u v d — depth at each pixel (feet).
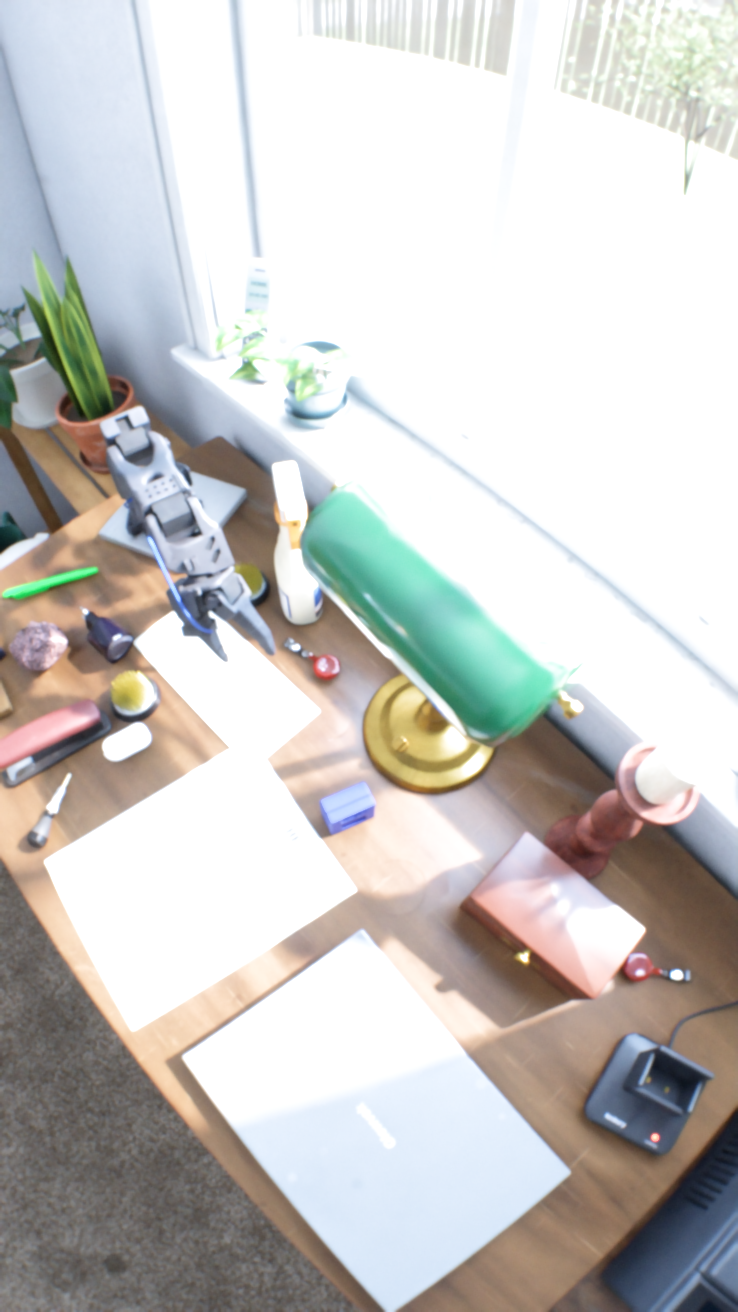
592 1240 1.663
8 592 2.752
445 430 2.416
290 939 2.147
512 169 1.450
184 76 1.689
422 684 1.530
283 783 2.410
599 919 1.968
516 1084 1.925
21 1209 3.404
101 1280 3.220
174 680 2.591
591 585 2.255
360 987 2.009
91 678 2.596
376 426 2.614
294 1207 1.723
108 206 2.687
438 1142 1.776
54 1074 3.910
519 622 1.435
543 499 2.252
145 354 3.563
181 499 1.932
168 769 2.423
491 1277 1.613
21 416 3.695
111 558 2.887
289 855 2.281
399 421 2.599
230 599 2.040
